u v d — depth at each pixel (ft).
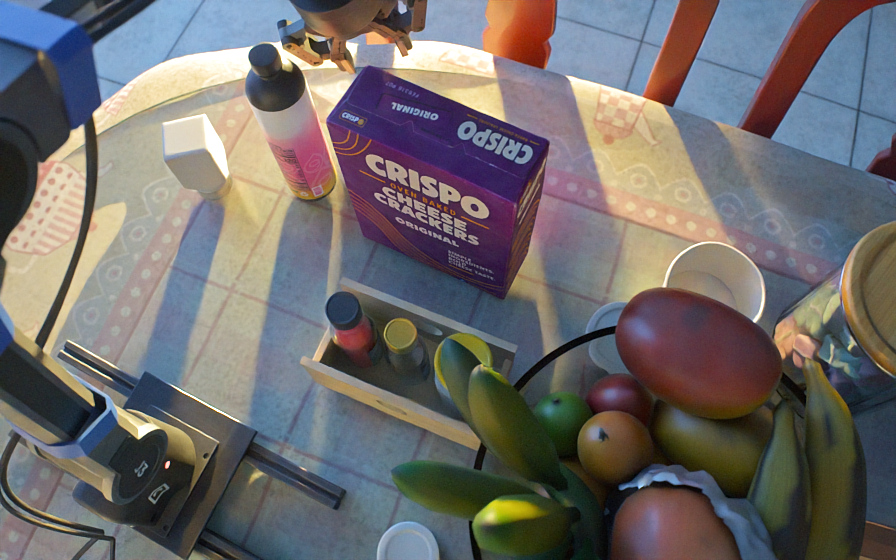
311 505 2.070
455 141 1.689
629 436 1.556
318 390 2.198
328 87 2.613
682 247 2.359
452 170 1.661
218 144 2.292
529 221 1.970
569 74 5.631
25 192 0.955
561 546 1.510
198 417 2.067
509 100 2.574
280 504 2.072
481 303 2.296
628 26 5.807
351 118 1.722
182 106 2.600
